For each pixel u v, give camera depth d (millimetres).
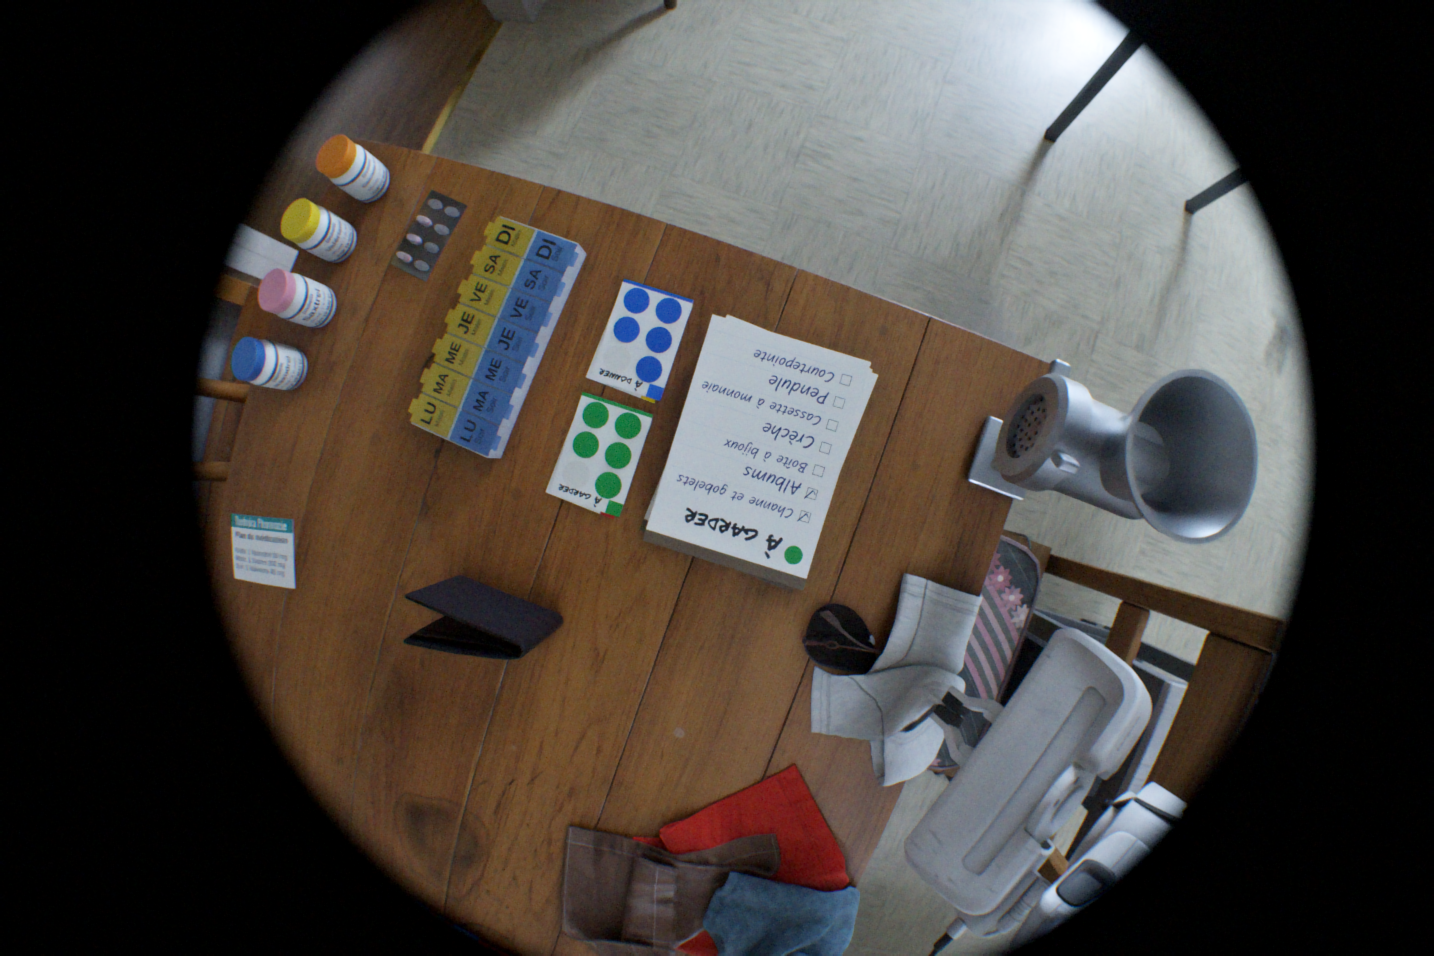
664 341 452
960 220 1220
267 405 456
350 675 445
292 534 450
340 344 457
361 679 445
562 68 1241
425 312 458
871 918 1156
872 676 427
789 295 457
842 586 447
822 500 426
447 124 1238
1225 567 1184
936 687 388
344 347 457
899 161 1226
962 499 449
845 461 451
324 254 435
